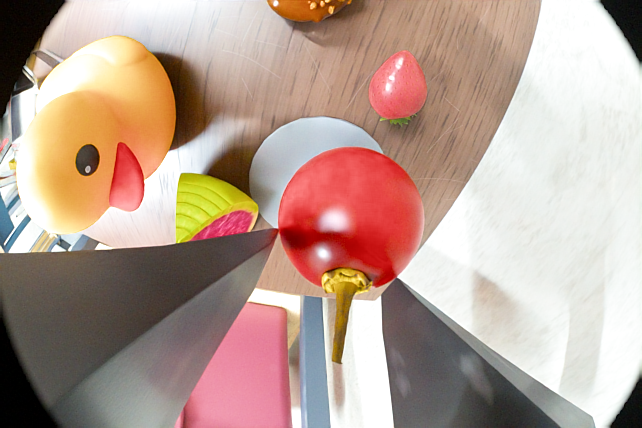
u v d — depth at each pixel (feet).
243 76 0.219
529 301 0.195
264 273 0.488
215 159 0.293
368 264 0.165
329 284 0.179
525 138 0.234
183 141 0.263
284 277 0.503
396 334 0.174
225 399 0.566
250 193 0.341
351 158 0.176
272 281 0.512
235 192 0.242
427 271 0.452
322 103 0.258
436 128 0.288
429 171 0.340
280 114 0.263
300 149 0.294
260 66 0.214
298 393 1.374
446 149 0.312
